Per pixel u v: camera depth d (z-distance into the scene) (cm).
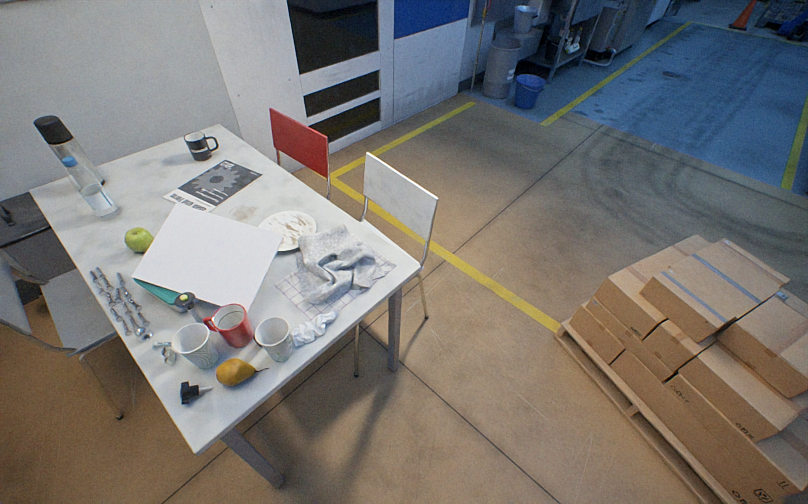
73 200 130.3
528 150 310.4
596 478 141.6
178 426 80.2
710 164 307.6
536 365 173.4
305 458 142.0
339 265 109.0
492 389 164.4
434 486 137.4
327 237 118.5
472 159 296.7
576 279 212.1
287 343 87.1
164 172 144.2
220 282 97.8
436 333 183.1
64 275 142.7
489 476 140.5
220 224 104.0
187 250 101.1
